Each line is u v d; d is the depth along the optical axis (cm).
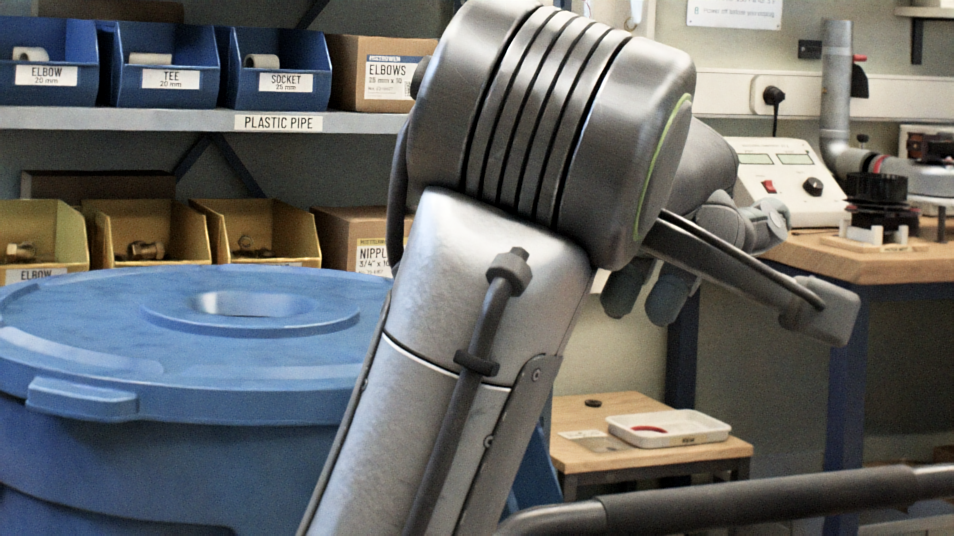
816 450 301.0
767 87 299.6
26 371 147.4
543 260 42.6
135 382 142.3
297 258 223.4
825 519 247.6
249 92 220.0
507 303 42.2
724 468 254.5
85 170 247.9
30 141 244.1
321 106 225.9
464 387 41.3
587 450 248.4
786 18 308.2
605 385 290.8
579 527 85.4
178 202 236.0
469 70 43.7
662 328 296.2
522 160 42.9
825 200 279.9
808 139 310.9
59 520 149.0
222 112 216.7
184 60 234.6
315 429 144.6
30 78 207.0
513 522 84.2
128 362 147.1
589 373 289.2
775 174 282.1
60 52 232.3
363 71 228.5
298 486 144.3
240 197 259.3
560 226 43.3
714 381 301.6
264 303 182.8
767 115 301.5
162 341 159.4
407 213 240.3
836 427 246.3
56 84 208.6
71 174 237.4
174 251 236.6
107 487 144.7
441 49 44.2
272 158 261.6
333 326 167.8
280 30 246.8
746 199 275.7
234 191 258.8
